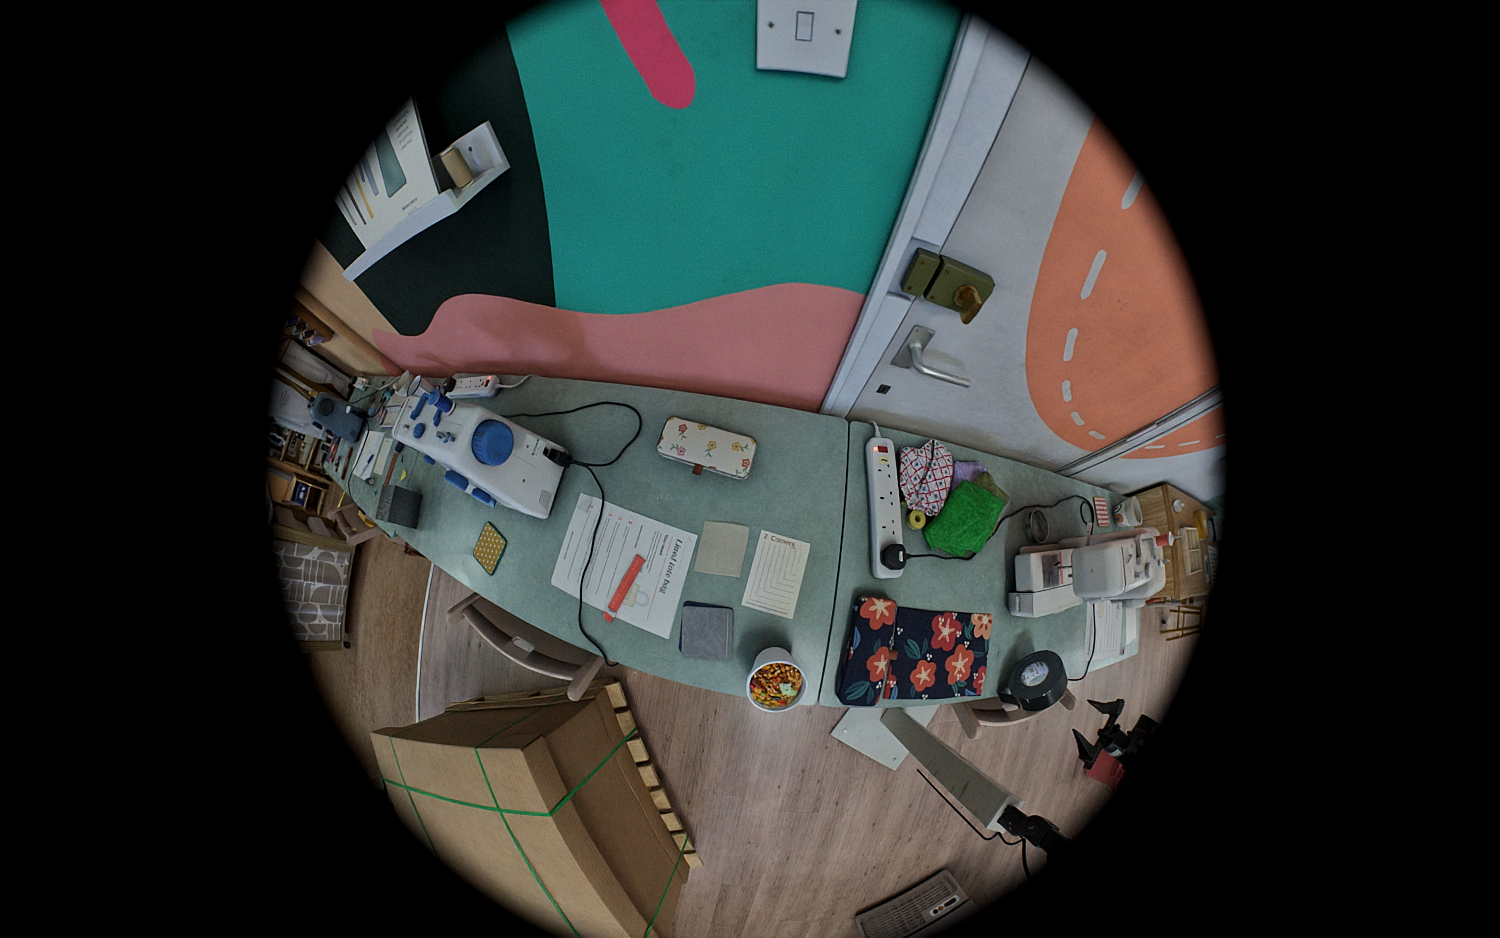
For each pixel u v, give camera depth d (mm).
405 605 1070
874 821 787
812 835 782
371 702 748
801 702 455
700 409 655
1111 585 250
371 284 339
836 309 419
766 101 171
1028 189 157
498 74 99
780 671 409
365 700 735
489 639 476
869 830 768
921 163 183
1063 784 630
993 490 512
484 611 529
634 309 491
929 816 757
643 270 404
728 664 482
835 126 183
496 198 254
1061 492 578
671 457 592
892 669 466
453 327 553
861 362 500
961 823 702
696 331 530
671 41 115
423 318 506
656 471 607
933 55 88
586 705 782
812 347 514
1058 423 474
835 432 635
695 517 575
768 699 404
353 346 546
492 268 384
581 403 666
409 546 782
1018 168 145
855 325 435
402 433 326
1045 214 169
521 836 317
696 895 623
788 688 390
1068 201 139
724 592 528
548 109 159
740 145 219
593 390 678
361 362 685
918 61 99
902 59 102
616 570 537
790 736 984
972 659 458
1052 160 115
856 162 213
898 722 873
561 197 276
